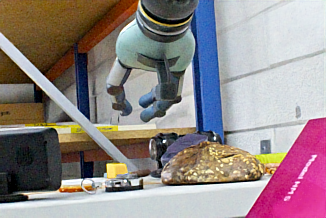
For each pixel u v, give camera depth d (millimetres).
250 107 1175
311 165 169
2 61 2653
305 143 181
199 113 1260
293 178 172
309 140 180
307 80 987
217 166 620
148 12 612
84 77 2345
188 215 533
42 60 2696
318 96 960
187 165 630
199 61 1226
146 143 1585
